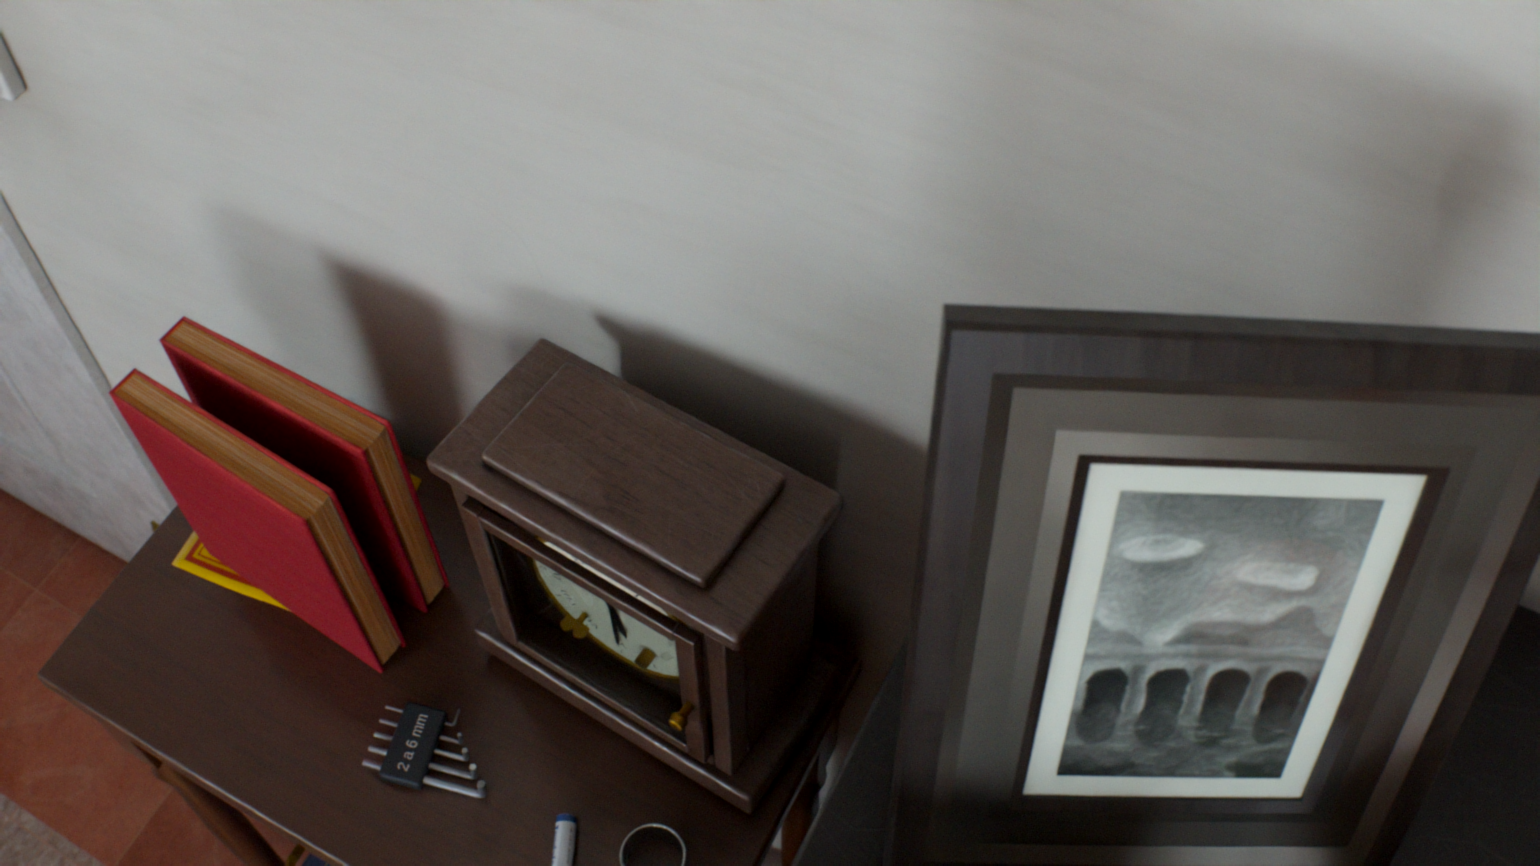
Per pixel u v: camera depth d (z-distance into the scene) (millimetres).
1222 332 396
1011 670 484
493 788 929
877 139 644
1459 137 496
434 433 1110
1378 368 398
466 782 931
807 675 938
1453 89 483
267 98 858
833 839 570
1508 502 429
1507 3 447
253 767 935
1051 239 639
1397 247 548
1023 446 425
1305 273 582
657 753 919
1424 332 399
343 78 804
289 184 925
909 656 480
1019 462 429
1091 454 424
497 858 899
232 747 943
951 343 400
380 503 887
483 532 809
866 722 603
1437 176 513
